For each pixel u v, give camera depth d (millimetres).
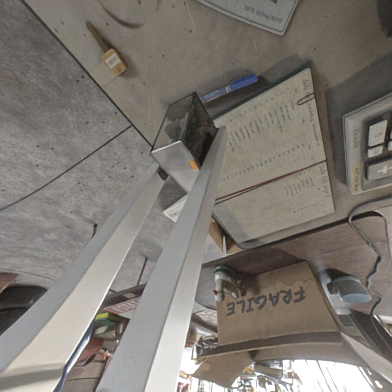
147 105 362
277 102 347
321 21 297
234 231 588
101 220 1679
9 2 884
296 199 505
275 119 366
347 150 406
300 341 503
